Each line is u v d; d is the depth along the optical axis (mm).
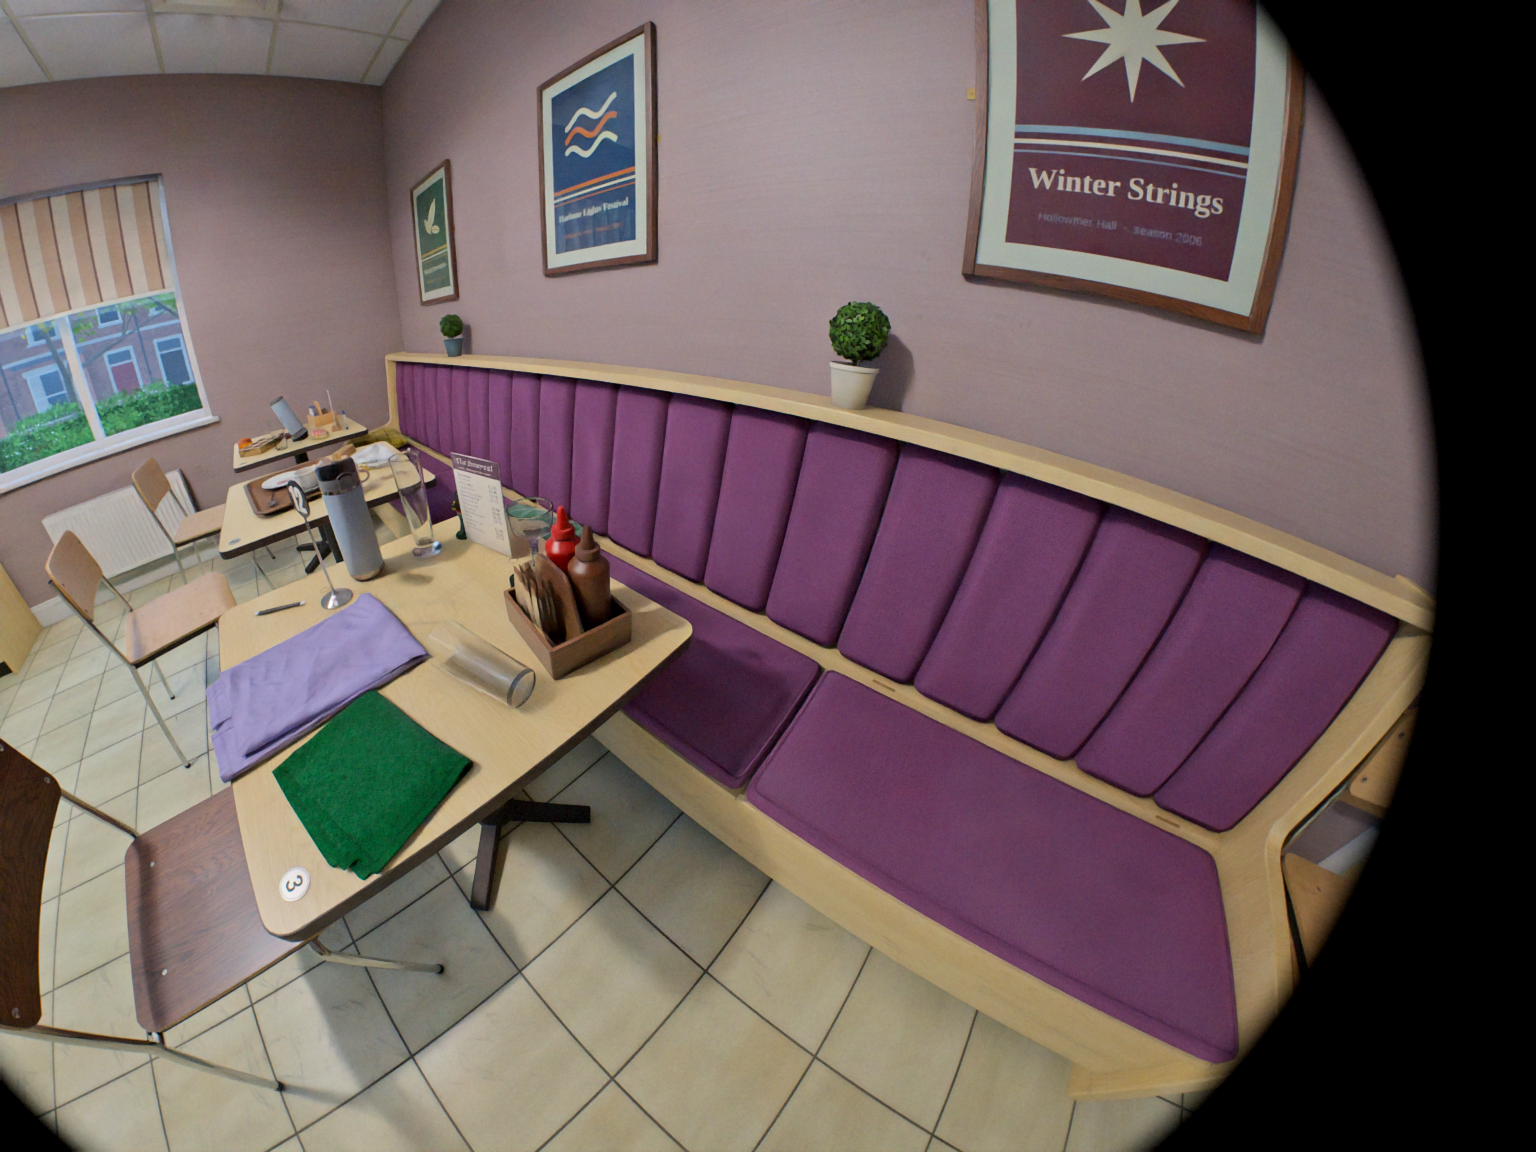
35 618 1348
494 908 784
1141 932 266
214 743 417
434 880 830
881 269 719
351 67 1590
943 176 556
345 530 723
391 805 378
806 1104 390
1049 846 453
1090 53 273
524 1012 581
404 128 1834
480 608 719
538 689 560
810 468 875
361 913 726
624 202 1082
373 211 2234
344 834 340
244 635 619
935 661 753
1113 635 484
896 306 728
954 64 438
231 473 2166
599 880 858
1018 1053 347
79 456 1501
